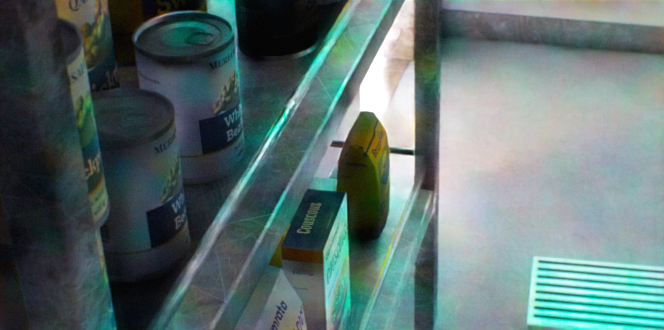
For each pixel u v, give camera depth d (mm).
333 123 1027
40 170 535
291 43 1089
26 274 572
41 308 582
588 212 3257
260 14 1073
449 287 3000
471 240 3165
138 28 907
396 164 3495
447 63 4021
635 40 4020
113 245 806
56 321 584
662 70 3931
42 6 508
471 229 3208
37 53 509
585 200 3307
